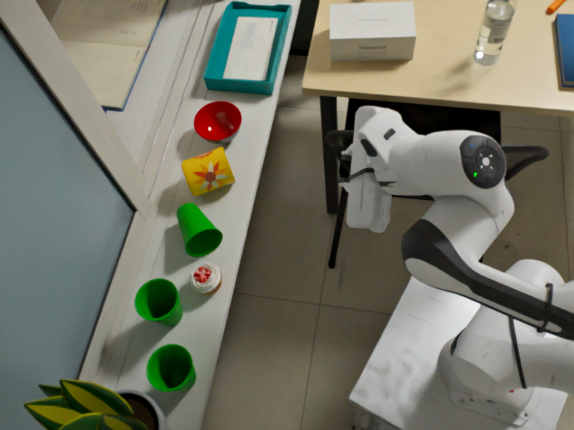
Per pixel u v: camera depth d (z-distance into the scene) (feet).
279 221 6.598
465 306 4.294
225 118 4.491
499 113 5.366
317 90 4.430
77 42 5.040
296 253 6.387
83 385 2.547
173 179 4.314
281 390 5.676
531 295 2.242
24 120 2.670
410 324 4.256
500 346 2.879
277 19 5.024
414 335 4.214
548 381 2.804
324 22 4.755
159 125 4.563
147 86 4.781
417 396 4.005
